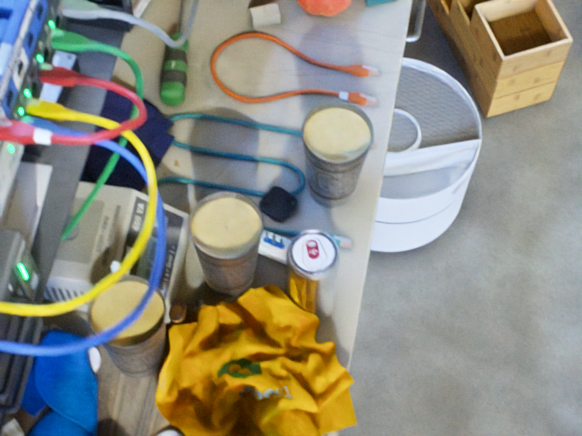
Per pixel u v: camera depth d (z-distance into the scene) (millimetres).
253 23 1509
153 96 1465
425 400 2072
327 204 1388
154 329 1187
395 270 2190
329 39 1512
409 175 2116
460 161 2113
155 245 1293
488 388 2085
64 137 777
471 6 2370
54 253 1000
